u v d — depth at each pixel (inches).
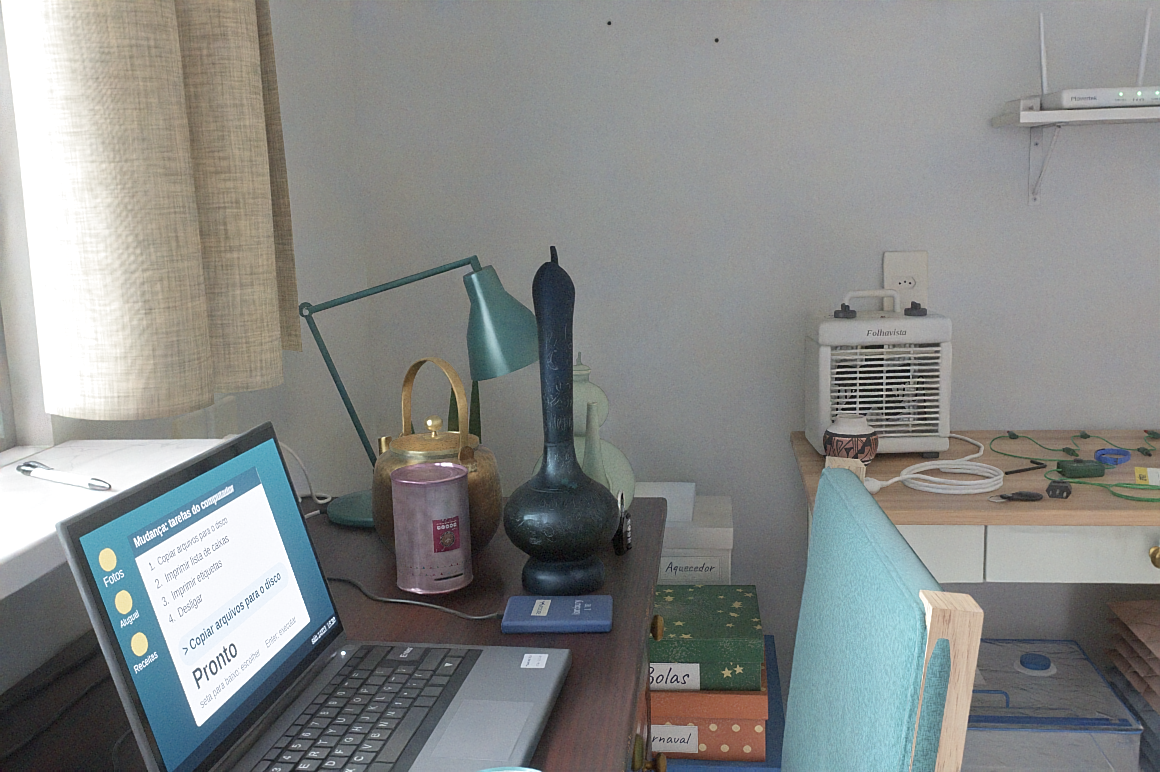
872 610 34.12
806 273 85.77
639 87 84.84
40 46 31.38
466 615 47.85
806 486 71.61
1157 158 81.51
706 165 85.25
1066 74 81.25
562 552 49.24
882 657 32.67
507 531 50.55
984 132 82.57
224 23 35.47
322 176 79.83
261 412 68.71
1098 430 83.80
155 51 32.32
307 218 76.81
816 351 76.39
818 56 82.99
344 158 84.62
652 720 70.63
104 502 32.44
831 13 82.38
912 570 33.02
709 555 80.01
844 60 82.83
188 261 33.70
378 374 91.03
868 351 75.53
